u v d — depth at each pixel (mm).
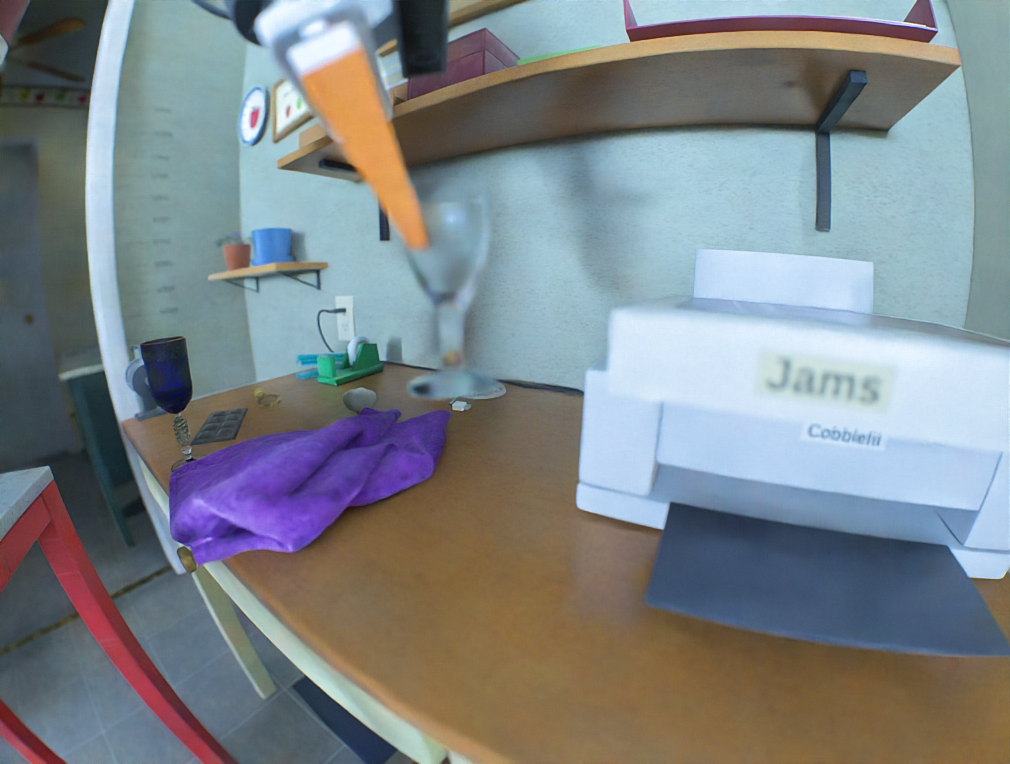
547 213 605
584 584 226
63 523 244
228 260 956
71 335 1645
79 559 254
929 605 121
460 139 565
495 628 194
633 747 121
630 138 509
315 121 832
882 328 146
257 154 996
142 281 864
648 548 257
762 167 430
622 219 548
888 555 166
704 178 474
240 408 548
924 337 123
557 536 277
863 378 119
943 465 157
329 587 217
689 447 246
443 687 156
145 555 1041
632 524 286
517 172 612
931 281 342
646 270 550
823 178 379
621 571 236
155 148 804
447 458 405
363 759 560
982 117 221
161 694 304
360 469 307
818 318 177
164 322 944
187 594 922
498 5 526
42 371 1529
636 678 156
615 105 424
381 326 858
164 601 868
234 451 363
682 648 170
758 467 224
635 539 268
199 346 1057
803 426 204
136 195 794
